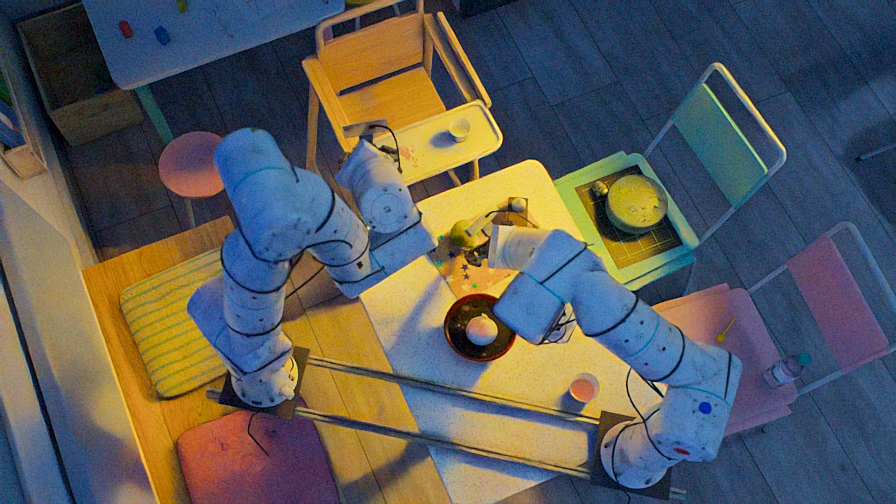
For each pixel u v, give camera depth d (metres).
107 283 2.215
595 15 3.037
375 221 1.349
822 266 1.943
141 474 1.840
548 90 2.935
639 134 2.879
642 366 1.314
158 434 2.086
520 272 1.241
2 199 1.714
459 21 3.029
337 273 1.386
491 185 1.972
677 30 3.016
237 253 1.133
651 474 1.644
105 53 2.385
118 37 2.403
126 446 1.821
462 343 1.799
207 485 2.002
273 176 1.056
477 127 1.989
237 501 1.991
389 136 1.978
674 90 2.935
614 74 2.956
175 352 2.114
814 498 2.484
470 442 1.778
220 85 2.943
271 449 2.030
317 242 1.237
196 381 2.096
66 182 2.735
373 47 2.112
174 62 2.375
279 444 2.035
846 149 2.860
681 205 2.792
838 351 1.960
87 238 2.697
